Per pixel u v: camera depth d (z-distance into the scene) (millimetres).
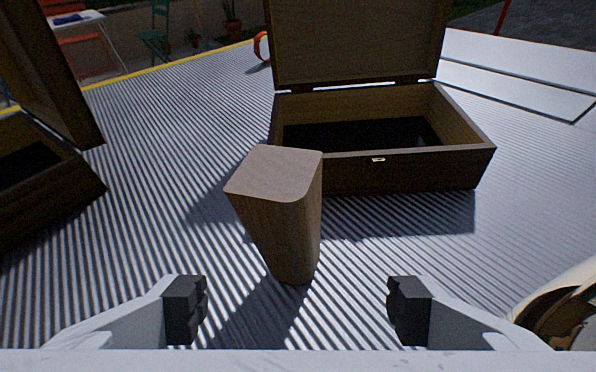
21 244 329
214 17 4090
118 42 3575
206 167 411
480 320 73
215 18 4106
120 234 327
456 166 306
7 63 430
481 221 298
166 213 347
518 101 476
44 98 435
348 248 287
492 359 51
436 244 281
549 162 356
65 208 353
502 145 390
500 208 308
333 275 266
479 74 568
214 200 357
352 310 240
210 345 229
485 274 254
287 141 425
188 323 88
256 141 451
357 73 438
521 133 407
